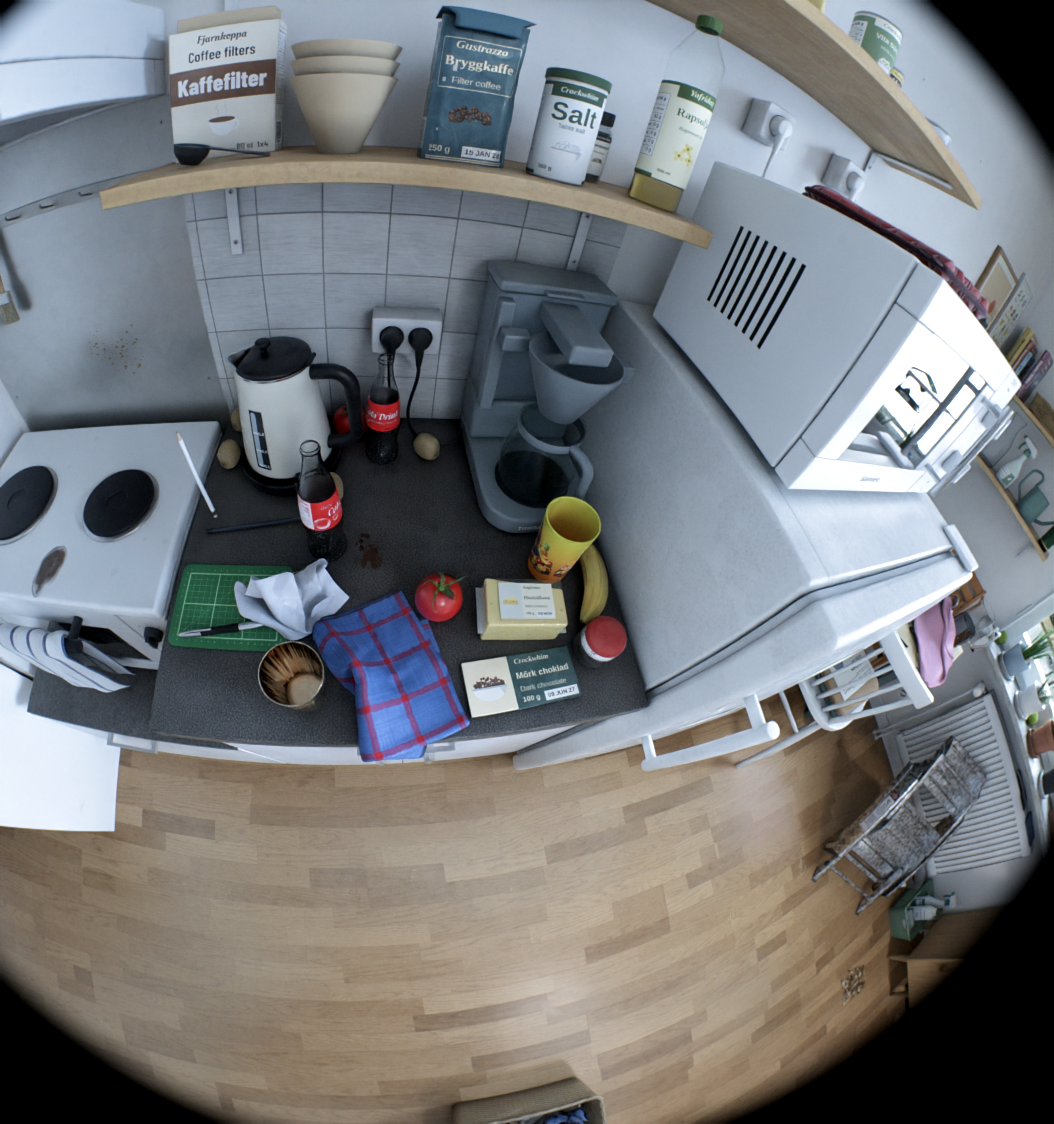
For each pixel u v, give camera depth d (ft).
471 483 2.429
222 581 1.764
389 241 1.791
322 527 1.723
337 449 2.340
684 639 1.553
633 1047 1.714
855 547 1.118
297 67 0.810
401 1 0.910
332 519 1.725
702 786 3.888
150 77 0.816
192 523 2.005
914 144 0.826
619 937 2.699
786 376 1.128
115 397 2.129
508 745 2.949
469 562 2.087
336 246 1.763
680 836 3.481
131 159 1.137
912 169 1.071
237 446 2.176
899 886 2.202
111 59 0.575
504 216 1.758
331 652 1.572
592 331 1.685
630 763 4.054
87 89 0.559
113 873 2.194
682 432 1.602
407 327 2.038
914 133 0.738
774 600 1.112
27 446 1.926
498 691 1.654
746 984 2.086
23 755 1.716
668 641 1.659
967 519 3.391
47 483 1.757
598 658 1.708
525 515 2.160
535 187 1.098
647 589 1.846
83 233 1.308
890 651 2.344
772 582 1.127
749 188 1.108
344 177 1.000
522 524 2.155
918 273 0.594
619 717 1.997
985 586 3.004
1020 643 2.218
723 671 1.308
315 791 3.426
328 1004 1.940
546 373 1.635
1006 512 2.740
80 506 1.768
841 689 2.915
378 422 2.143
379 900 2.812
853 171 1.311
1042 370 1.866
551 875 3.172
